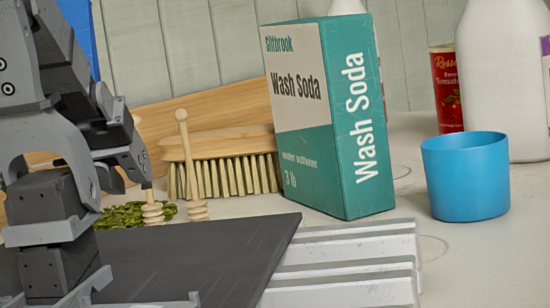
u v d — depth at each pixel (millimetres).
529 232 599
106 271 479
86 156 462
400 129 1099
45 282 442
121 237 578
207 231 561
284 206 788
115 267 509
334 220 714
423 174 830
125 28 996
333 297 442
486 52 797
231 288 441
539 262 536
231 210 804
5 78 423
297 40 715
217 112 1088
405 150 960
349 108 689
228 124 1104
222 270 473
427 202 725
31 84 424
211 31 1103
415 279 452
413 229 515
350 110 690
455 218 648
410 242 507
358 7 1036
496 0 793
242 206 813
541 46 778
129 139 546
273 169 845
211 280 458
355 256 516
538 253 553
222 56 1120
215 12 1109
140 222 780
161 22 1042
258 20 1174
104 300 450
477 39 799
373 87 696
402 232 513
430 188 663
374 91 697
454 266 556
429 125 1096
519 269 529
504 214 654
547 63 784
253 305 419
